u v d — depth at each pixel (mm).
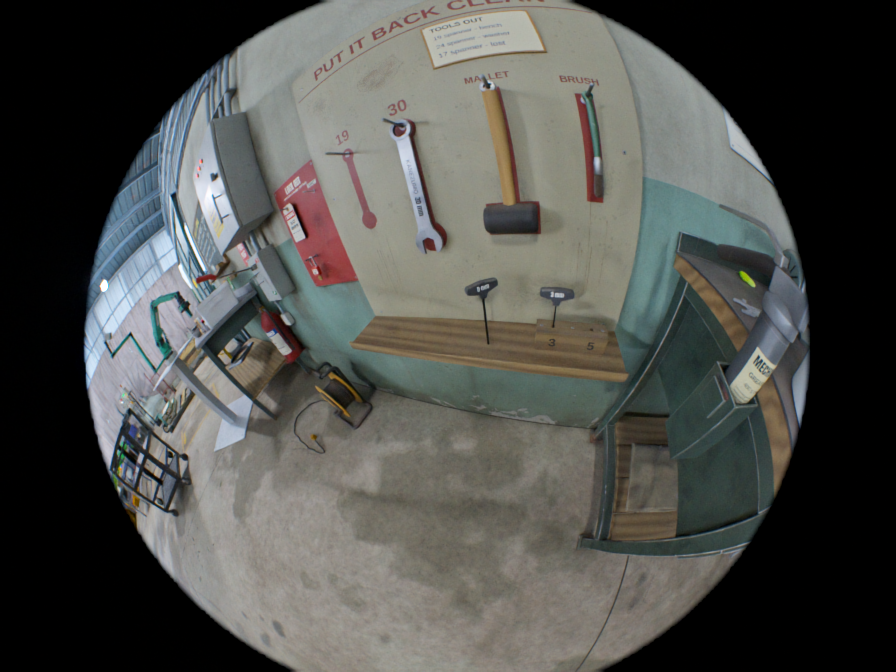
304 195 490
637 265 350
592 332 398
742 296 115
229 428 1280
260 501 780
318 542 633
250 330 1939
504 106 214
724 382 100
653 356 416
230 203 387
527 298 499
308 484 897
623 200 254
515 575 465
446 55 141
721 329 155
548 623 233
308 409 1338
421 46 124
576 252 373
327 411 1296
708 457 144
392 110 260
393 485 872
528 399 859
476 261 480
